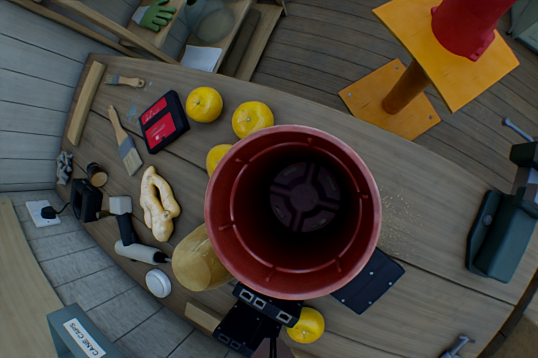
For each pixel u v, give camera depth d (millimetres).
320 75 1164
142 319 366
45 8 309
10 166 415
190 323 410
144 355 285
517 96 757
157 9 547
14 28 274
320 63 1162
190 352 340
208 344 380
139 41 494
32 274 275
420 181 282
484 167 871
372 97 1069
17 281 233
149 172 402
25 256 296
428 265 274
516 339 172
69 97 555
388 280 275
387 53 1040
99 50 579
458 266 255
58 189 594
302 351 335
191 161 397
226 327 280
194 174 395
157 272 414
